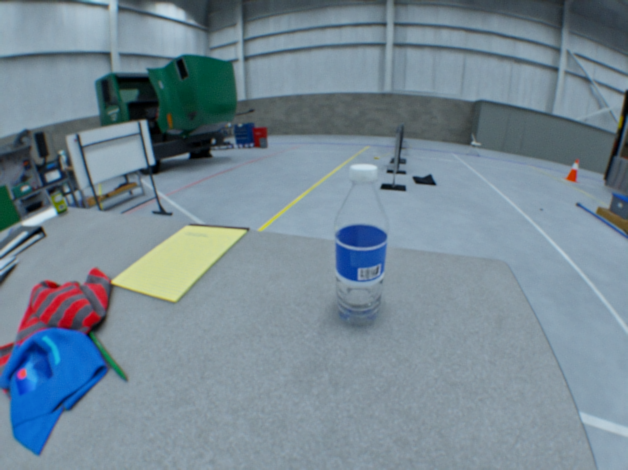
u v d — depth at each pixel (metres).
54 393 0.149
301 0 9.765
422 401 0.236
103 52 5.758
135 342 0.267
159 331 0.294
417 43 9.972
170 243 0.518
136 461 0.137
